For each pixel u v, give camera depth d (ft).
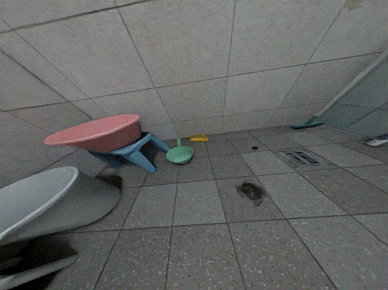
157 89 1.549
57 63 1.220
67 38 1.057
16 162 1.062
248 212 1.020
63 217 0.803
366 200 0.972
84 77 1.358
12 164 1.038
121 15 0.957
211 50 1.207
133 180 1.600
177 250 0.854
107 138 1.047
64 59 1.194
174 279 0.728
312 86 1.662
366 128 1.671
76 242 0.999
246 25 1.058
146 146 2.511
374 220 0.848
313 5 0.977
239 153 1.814
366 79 1.581
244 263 0.747
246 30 1.088
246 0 0.930
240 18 1.017
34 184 1.017
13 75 1.147
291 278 0.668
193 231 0.948
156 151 2.246
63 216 0.800
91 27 1.006
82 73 1.320
